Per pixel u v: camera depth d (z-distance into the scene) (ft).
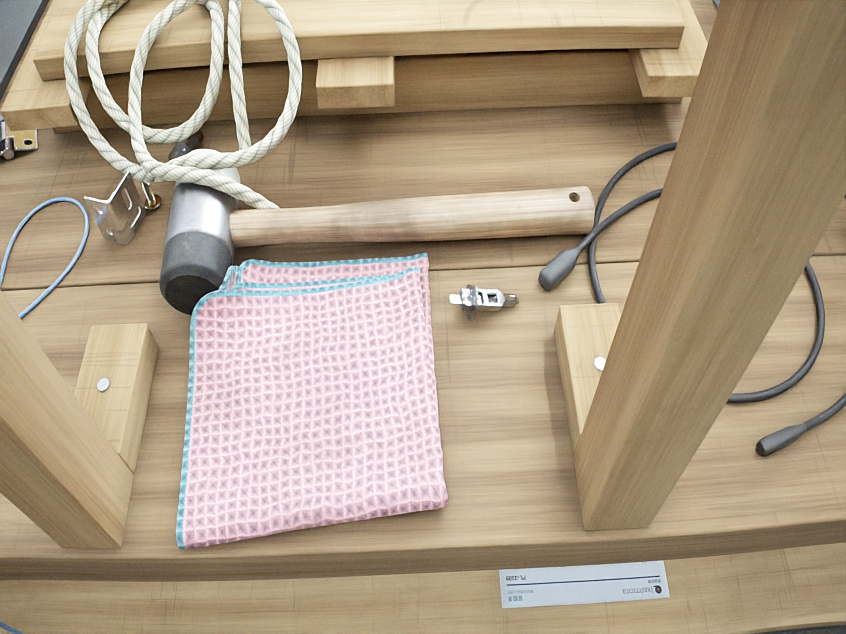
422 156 1.731
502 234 1.534
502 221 1.515
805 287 1.494
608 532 1.217
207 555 1.209
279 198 1.662
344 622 2.472
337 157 1.734
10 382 0.884
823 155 0.571
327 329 1.418
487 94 1.783
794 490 1.247
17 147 1.753
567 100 1.806
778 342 1.419
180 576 1.284
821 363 1.390
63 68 1.579
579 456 1.238
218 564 1.236
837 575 2.504
